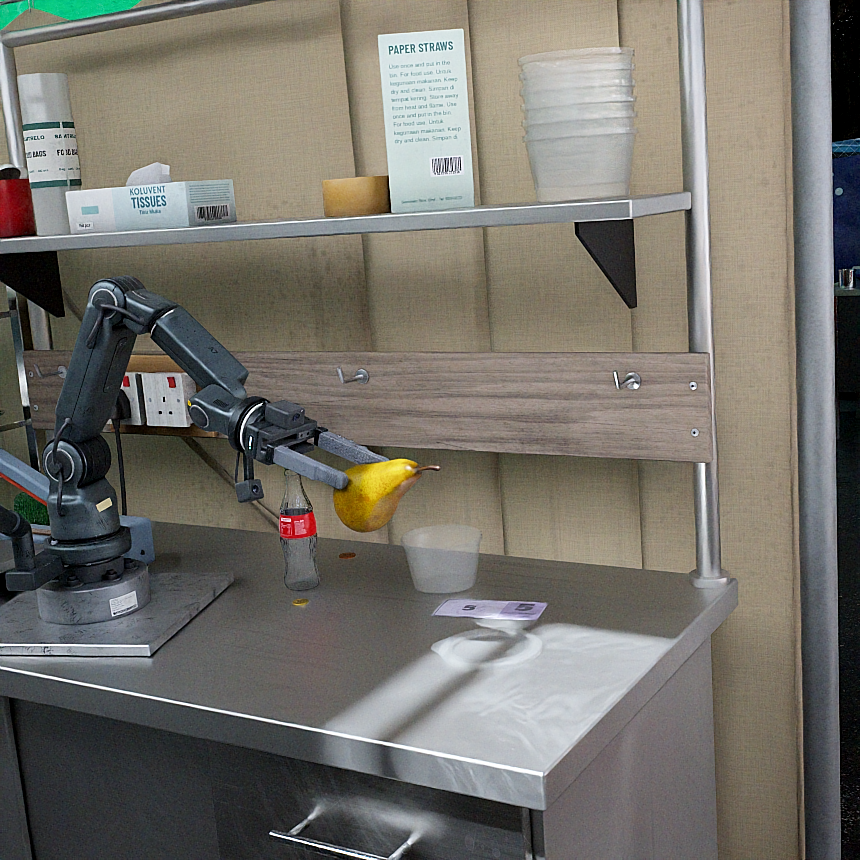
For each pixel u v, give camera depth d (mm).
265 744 1320
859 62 6386
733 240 1685
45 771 1635
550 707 1288
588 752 1234
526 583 1690
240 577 1814
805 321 1572
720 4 1628
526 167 1810
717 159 1670
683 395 1566
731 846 1868
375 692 1361
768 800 1830
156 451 2264
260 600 1703
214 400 1487
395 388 1787
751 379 1715
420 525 2022
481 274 1868
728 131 1658
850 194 6582
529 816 1219
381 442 1819
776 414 1706
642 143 1722
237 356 1926
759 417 1721
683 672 1562
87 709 1457
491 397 1709
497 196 1839
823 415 1588
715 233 1692
